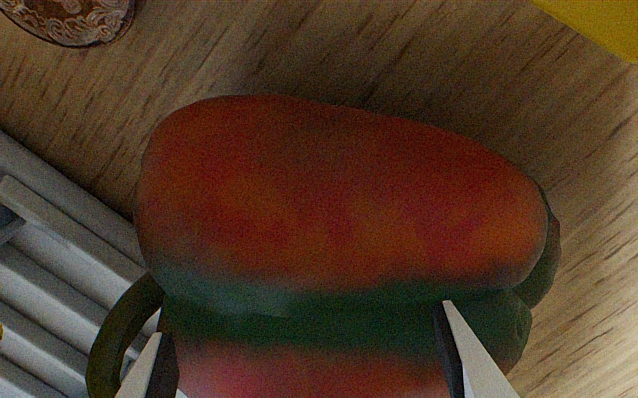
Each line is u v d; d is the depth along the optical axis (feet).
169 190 0.811
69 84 0.997
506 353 0.861
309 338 0.831
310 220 0.794
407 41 0.895
